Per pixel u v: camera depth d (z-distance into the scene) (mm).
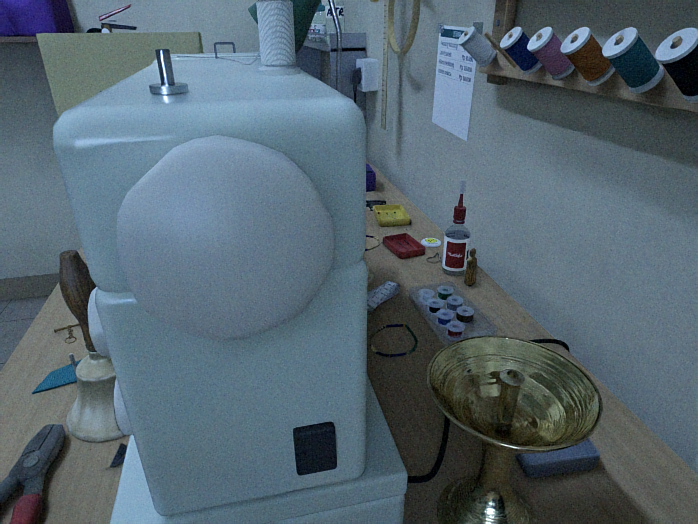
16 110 1805
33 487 355
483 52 584
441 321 552
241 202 155
